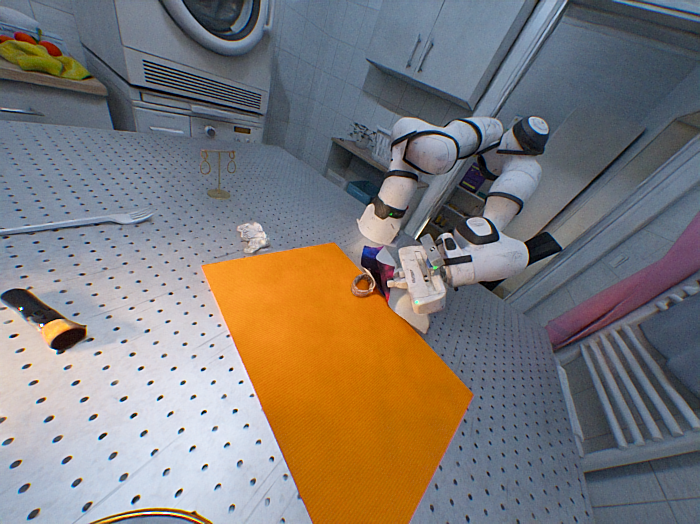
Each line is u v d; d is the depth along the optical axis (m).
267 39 1.049
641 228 1.236
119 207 0.463
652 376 0.711
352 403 0.341
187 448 0.243
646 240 1.141
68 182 0.458
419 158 0.591
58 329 0.256
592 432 0.750
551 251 1.525
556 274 1.518
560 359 0.975
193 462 0.237
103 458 0.216
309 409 0.313
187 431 0.253
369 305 0.519
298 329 0.402
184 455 0.238
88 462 0.210
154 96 0.891
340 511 0.248
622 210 1.258
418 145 0.584
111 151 0.594
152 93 0.885
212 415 0.272
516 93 2.857
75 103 0.826
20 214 0.368
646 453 0.537
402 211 0.723
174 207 0.524
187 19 0.789
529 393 0.505
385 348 0.443
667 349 0.622
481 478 0.332
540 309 1.572
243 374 0.318
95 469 0.209
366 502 0.262
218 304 0.380
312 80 2.012
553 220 2.689
